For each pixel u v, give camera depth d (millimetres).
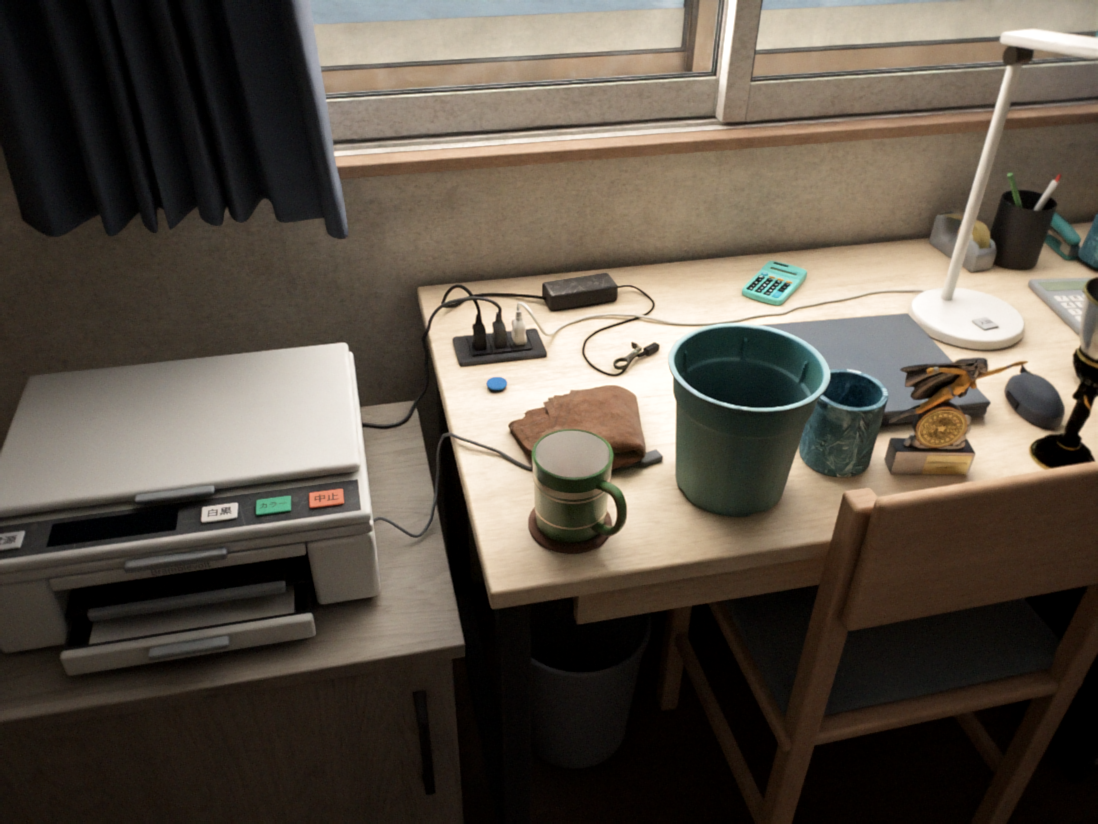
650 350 1281
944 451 1072
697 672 1500
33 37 1098
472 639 1645
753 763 1603
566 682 1432
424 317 1367
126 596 1019
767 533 1009
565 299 1373
